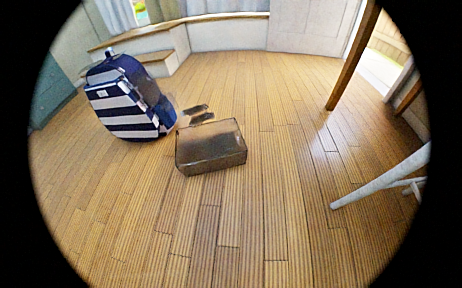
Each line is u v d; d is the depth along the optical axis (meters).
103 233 0.442
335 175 0.552
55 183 0.585
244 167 0.616
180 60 1.445
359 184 0.511
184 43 1.493
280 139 0.703
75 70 1.465
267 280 0.349
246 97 0.954
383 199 0.450
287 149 0.661
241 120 0.809
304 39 1.394
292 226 0.448
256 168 0.609
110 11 1.305
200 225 0.473
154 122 0.631
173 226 0.472
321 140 0.681
